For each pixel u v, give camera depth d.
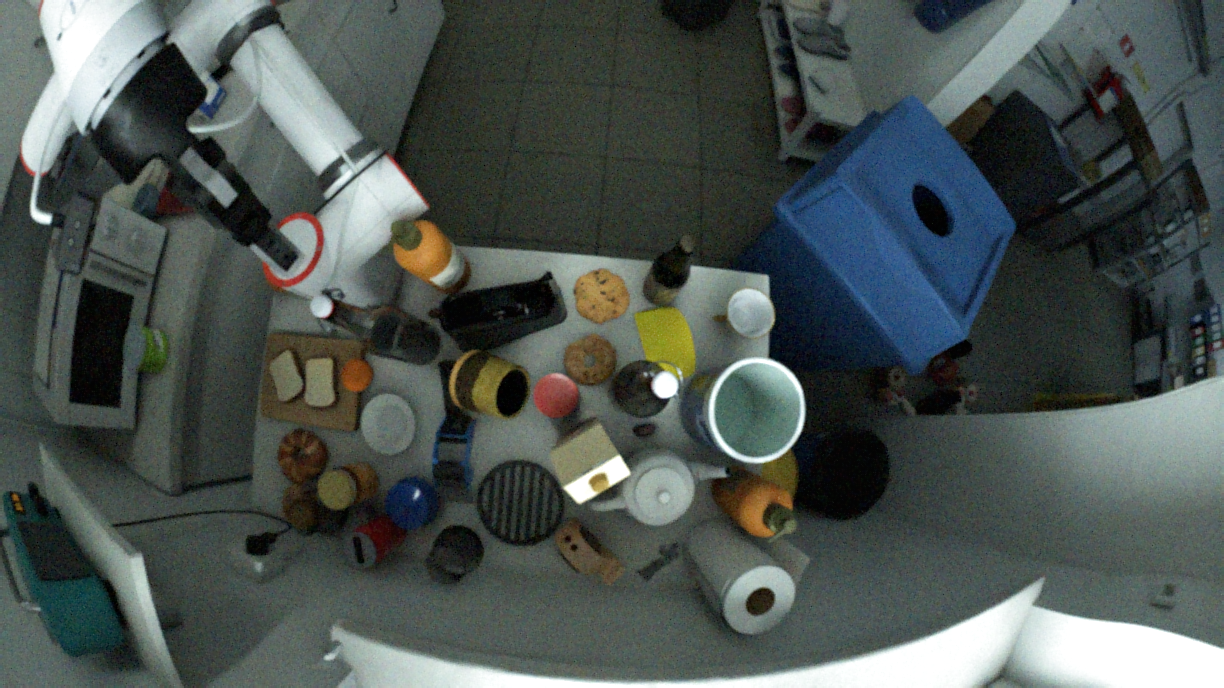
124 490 0.448
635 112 1.635
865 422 1.292
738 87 1.673
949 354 1.358
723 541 0.550
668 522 0.571
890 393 1.377
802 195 0.761
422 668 0.316
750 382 0.660
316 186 1.043
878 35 1.134
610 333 0.711
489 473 0.653
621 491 0.588
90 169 0.499
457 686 0.314
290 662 0.281
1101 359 1.467
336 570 0.531
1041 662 0.189
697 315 0.718
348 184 0.497
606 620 0.522
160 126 0.117
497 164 1.585
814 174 0.824
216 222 0.178
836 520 1.070
